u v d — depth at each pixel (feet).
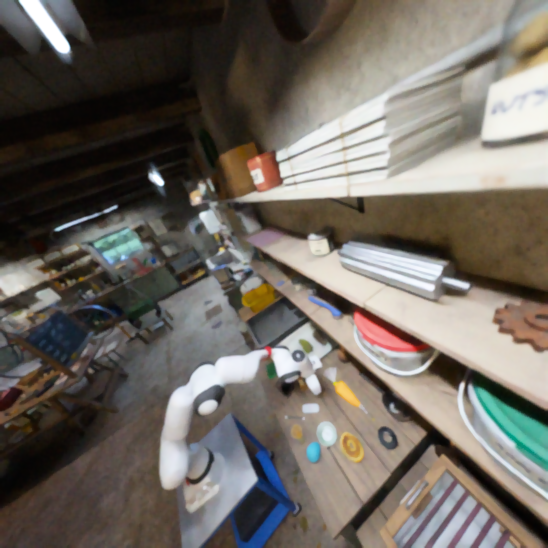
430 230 1.592
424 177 0.783
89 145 5.709
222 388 2.395
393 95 0.789
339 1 1.211
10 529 5.785
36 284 13.739
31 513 5.958
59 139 3.866
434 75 1.086
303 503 4.224
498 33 0.854
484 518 2.161
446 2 0.977
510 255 1.246
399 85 1.236
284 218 3.868
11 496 6.633
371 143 0.913
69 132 3.896
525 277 1.237
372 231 2.116
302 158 1.411
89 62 3.071
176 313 13.768
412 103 0.848
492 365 0.962
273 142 2.883
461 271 1.526
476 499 2.085
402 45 1.190
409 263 1.412
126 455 6.453
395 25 1.173
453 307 1.293
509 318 1.069
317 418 3.274
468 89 1.055
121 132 4.328
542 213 1.050
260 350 3.055
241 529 3.541
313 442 2.926
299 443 3.073
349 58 1.473
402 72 1.252
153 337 12.121
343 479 2.587
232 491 2.871
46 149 3.832
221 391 2.387
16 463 7.350
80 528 5.218
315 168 1.317
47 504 6.017
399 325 1.361
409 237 1.781
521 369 0.912
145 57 3.414
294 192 1.669
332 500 2.468
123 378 9.809
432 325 1.239
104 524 5.112
